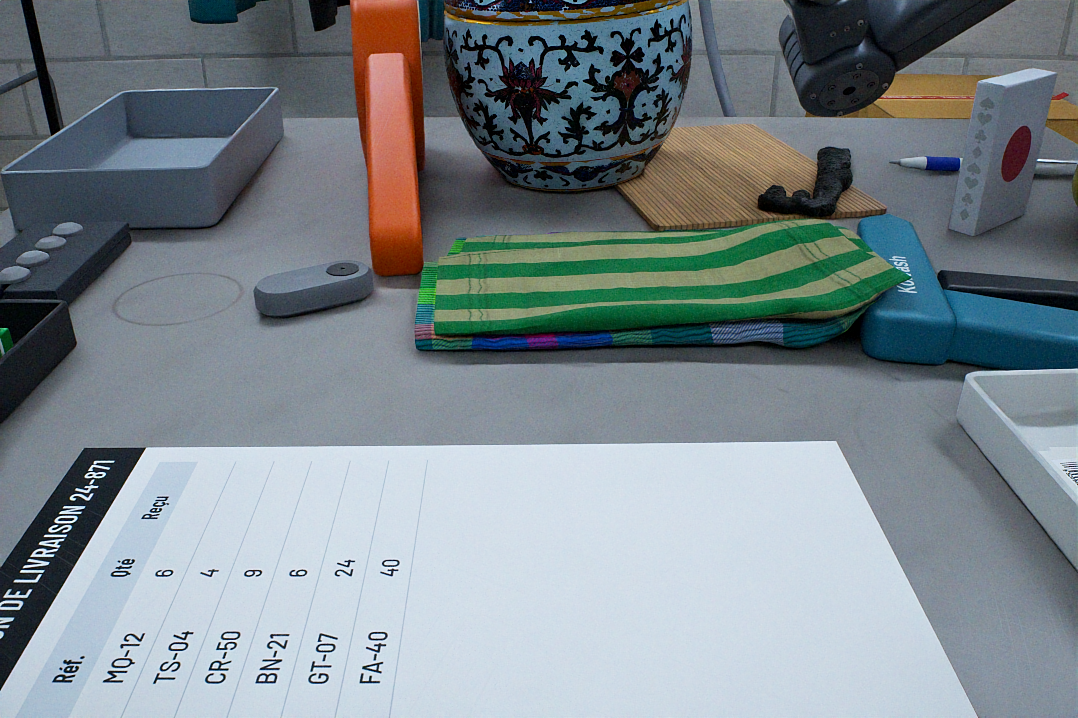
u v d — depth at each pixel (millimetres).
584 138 597
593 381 418
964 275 470
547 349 445
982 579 303
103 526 328
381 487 348
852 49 1037
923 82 2039
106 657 274
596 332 440
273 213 613
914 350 425
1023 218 601
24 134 2606
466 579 304
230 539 322
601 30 562
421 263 518
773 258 492
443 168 695
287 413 396
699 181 653
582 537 322
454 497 343
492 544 319
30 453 370
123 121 756
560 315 436
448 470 357
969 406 374
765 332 437
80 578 304
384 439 378
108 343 453
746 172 671
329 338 456
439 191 649
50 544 319
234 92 760
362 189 654
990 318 420
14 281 482
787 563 310
